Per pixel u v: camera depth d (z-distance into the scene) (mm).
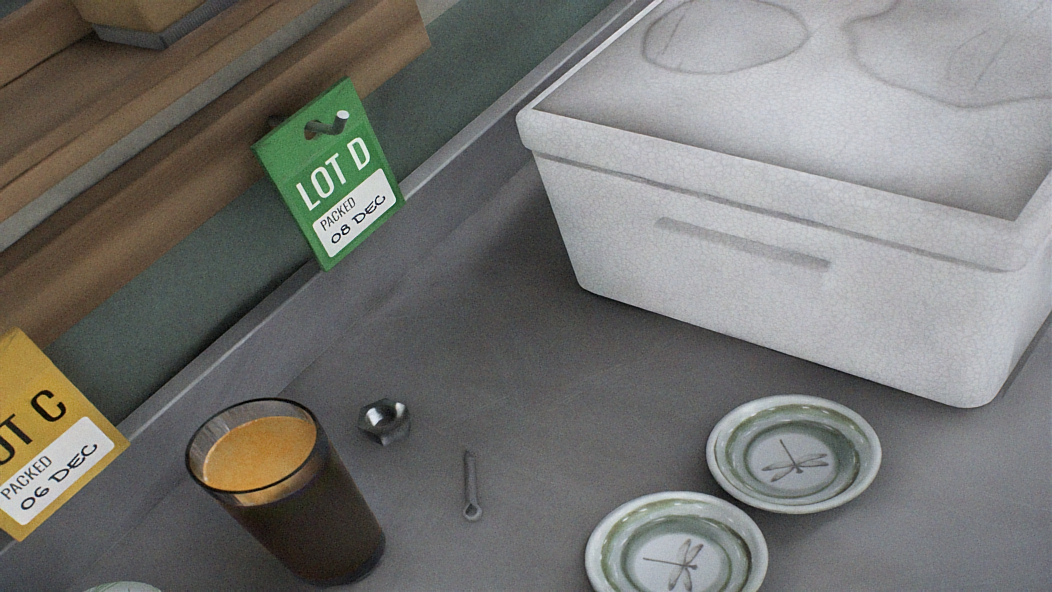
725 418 693
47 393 599
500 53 912
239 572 693
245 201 746
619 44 730
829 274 637
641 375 759
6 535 659
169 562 707
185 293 734
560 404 751
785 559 640
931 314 631
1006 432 678
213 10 557
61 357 672
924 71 657
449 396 773
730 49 706
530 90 913
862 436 672
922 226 577
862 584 621
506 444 734
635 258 749
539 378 771
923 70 658
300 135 682
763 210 640
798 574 632
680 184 657
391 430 740
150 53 547
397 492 720
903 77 656
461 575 667
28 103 531
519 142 927
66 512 679
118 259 648
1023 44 661
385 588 668
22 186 487
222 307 766
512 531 684
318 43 719
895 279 623
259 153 660
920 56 669
